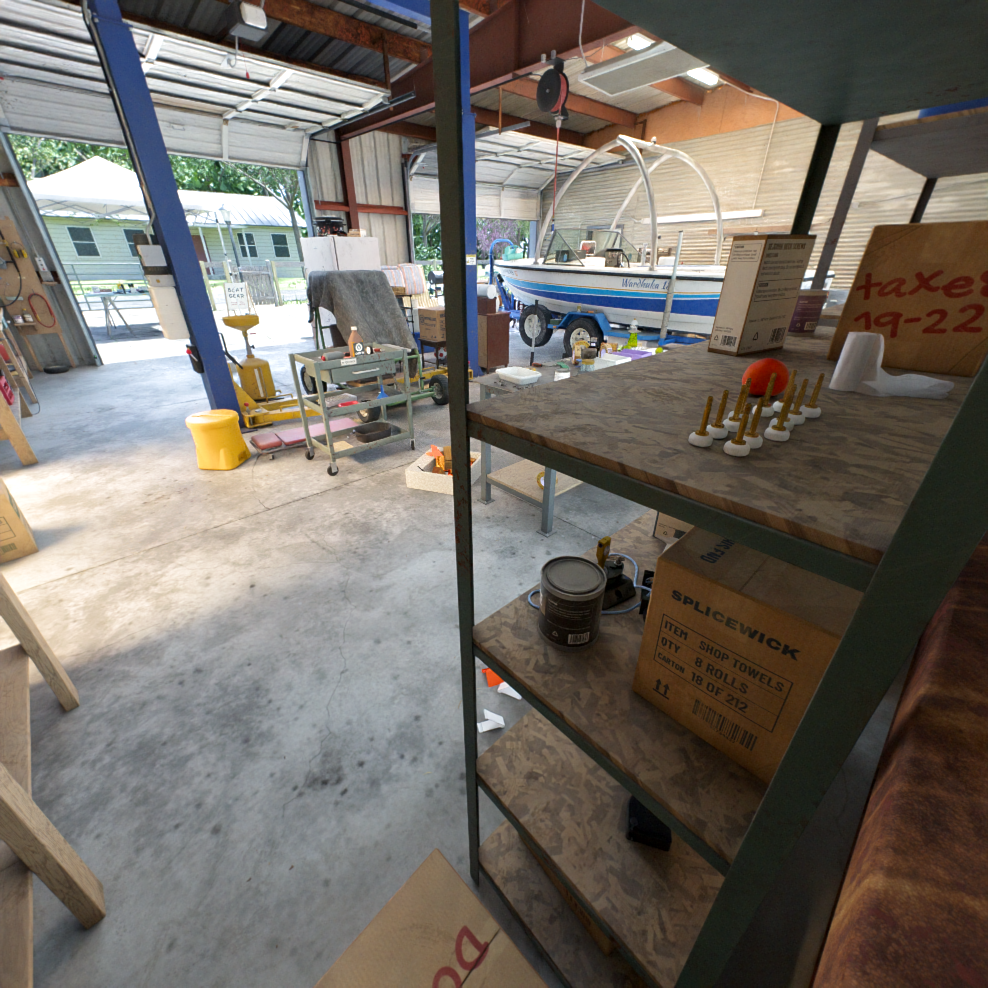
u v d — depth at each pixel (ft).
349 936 3.722
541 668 2.431
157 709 5.565
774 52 2.281
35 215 19.575
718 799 1.854
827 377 2.442
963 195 21.760
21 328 20.558
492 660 2.529
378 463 12.061
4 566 8.148
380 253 30.954
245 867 4.139
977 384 0.824
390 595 7.367
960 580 1.553
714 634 1.827
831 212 25.195
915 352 2.517
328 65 21.757
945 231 2.312
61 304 21.604
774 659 1.681
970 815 0.913
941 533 0.926
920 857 0.850
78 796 4.702
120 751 5.109
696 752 2.025
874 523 1.132
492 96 26.085
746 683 1.797
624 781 1.982
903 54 2.356
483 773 3.233
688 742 2.066
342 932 3.744
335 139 26.840
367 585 7.595
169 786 4.768
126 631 6.717
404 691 5.749
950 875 0.828
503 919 3.804
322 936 3.725
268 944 3.689
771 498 1.249
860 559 1.066
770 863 1.521
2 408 11.397
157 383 19.642
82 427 14.642
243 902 3.923
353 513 9.722
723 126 27.529
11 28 13.436
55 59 15.434
